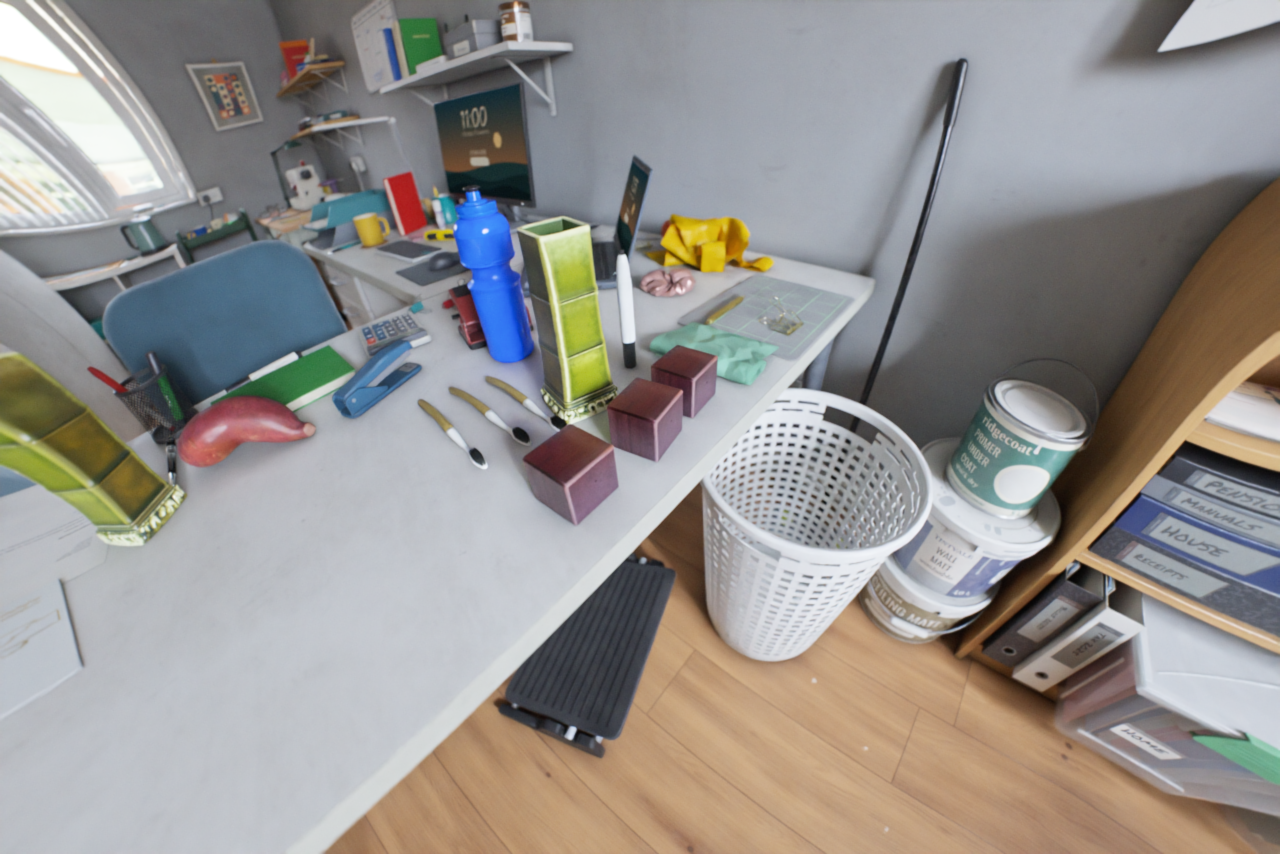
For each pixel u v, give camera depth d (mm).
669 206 1118
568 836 677
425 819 686
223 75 1978
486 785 744
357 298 1377
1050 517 670
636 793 737
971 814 641
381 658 286
